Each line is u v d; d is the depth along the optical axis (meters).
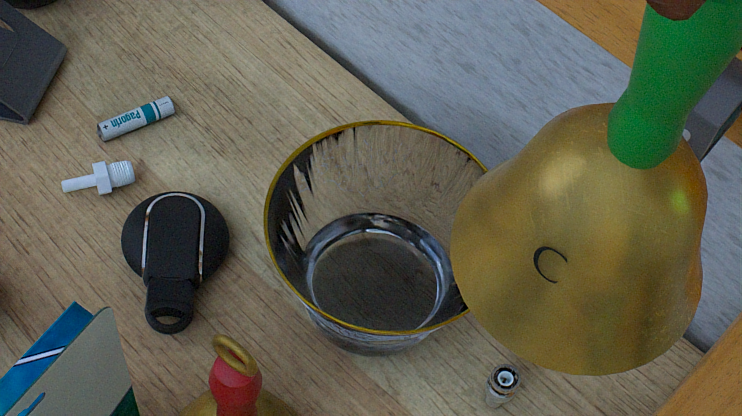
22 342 0.471
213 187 0.544
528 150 0.241
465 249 0.255
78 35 0.604
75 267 0.502
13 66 0.557
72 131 0.558
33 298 0.488
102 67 0.590
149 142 0.559
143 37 0.608
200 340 0.484
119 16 0.617
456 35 0.542
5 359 0.463
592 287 0.227
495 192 0.252
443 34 0.549
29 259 0.502
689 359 0.499
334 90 0.596
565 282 0.229
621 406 0.479
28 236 0.511
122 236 0.505
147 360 0.473
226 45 0.611
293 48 0.614
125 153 0.552
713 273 0.489
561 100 0.508
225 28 0.620
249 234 0.527
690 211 0.226
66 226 0.518
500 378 0.462
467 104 0.566
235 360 0.368
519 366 0.491
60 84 0.579
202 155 0.557
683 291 0.240
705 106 0.279
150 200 0.517
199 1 0.632
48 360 0.348
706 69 0.192
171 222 0.505
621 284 0.226
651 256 0.222
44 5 0.615
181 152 0.557
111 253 0.510
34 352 0.349
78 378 0.345
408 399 0.474
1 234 0.509
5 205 0.521
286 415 0.427
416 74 0.586
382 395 0.474
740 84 0.286
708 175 0.459
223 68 0.599
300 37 0.621
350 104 0.591
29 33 0.573
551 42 0.492
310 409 0.466
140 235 0.500
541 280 0.233
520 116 0.538
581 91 0.494
